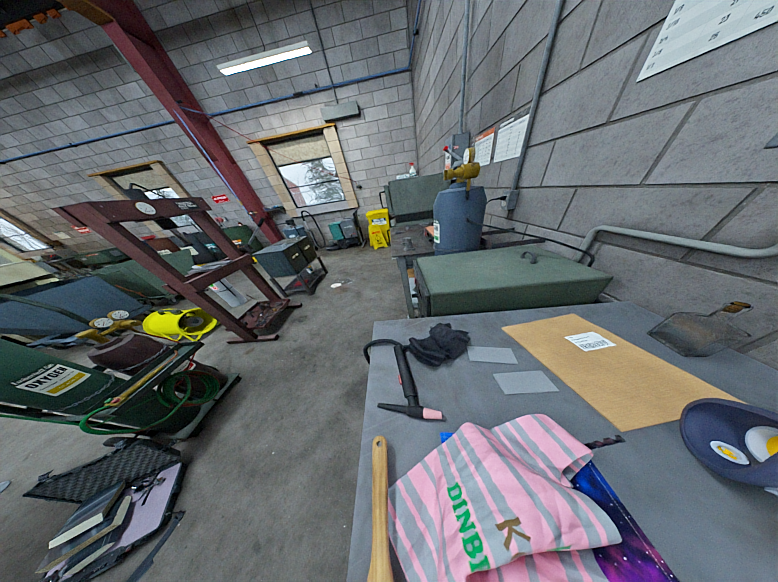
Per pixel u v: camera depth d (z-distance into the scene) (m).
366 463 0.302
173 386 0.921
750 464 0.236
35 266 1.917
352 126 3.264
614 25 0.495
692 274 0.438
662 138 0.447
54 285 2.188
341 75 2.855
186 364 1.105
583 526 0.186
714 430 0.264
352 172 3.749
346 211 4.293
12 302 1.655
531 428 0.281
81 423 0.679
